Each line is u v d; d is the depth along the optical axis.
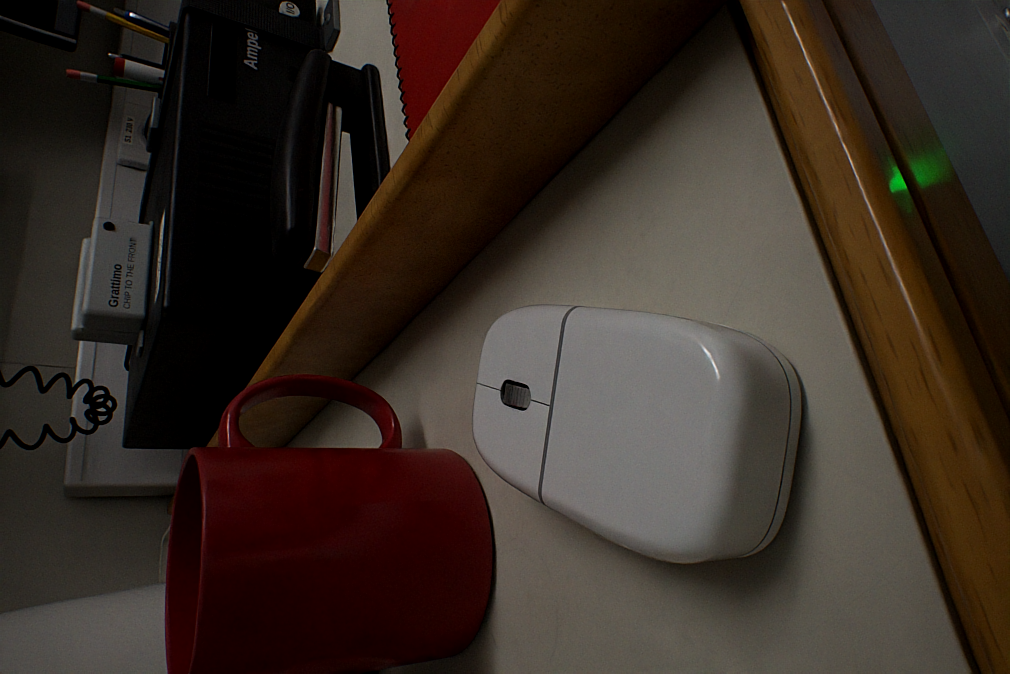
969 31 0.401
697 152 0.173
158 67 0.655
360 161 0.383
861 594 0.126
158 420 0.522
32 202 0.696
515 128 0.199
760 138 0.157
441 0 0.296
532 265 0.234
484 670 0.235
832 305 0.137
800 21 0.133
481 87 0.182
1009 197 0.290
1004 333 0.121
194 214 0.391
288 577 0.194
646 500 0.144
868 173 0.118
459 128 0.196
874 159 0.120
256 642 0.190
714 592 0.155
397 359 0.330
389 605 0.212
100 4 0.835
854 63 0.140
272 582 0.192
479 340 0.261
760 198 0.155
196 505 0.248
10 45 0.751
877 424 0.127
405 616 0.216
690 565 0.162
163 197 0.447
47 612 0.296
